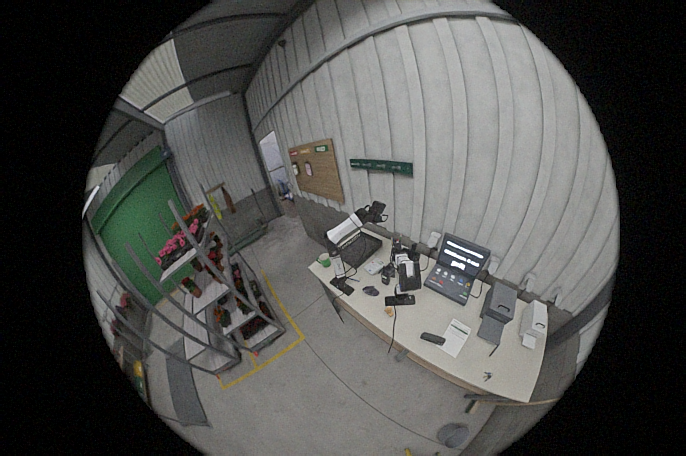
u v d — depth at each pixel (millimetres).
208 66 609
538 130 212
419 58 412
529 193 404
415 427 470
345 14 307
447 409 533
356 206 1573
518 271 584
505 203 548
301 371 1152
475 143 534
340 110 1021
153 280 394
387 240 1389
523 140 313
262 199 3847
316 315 1766
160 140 1123
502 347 405
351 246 1395
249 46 701
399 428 504
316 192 1959
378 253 1274
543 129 180
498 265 709
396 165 946
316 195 2086
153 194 1420
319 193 1914
